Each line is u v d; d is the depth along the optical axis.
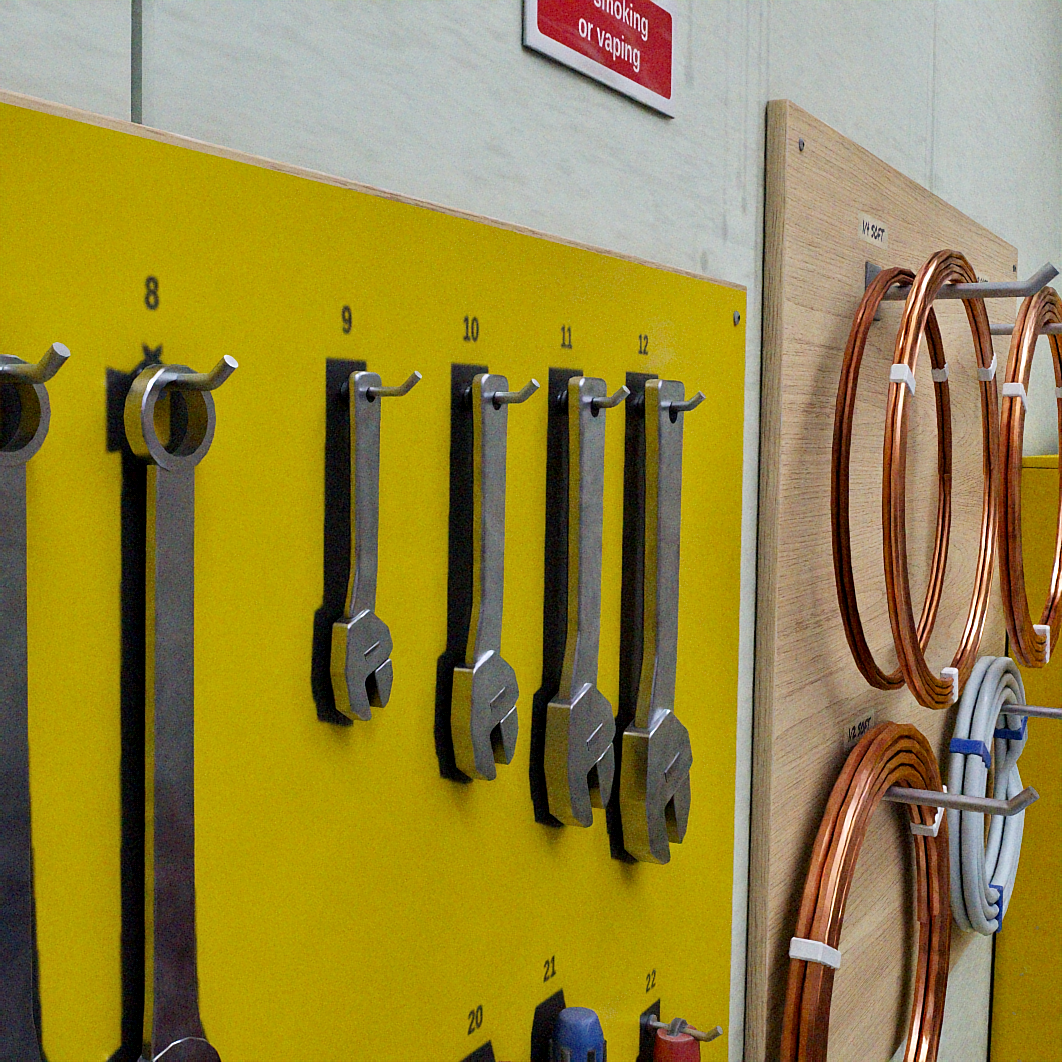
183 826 0.505
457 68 0.699
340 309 0.592
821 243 1.154
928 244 1.468
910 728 1.340
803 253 1.115
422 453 0.652
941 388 1.413
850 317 1.234
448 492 0.673
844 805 1.184
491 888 0.726
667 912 0.932
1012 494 1.482
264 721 0.561
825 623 1.209
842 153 1.194
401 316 0.632
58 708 0.467
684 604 0.933
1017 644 1.581
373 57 0.637
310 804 0.590
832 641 1.229
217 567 0.533
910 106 1.458
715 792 0.998
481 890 0.717
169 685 0.496
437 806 0.677
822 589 1.197
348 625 0.585
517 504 0.731
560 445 0.770
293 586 0.573
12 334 0.444
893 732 1.290
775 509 1.094
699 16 0.962
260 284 0.547
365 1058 0.633
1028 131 2.046
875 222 1.289
